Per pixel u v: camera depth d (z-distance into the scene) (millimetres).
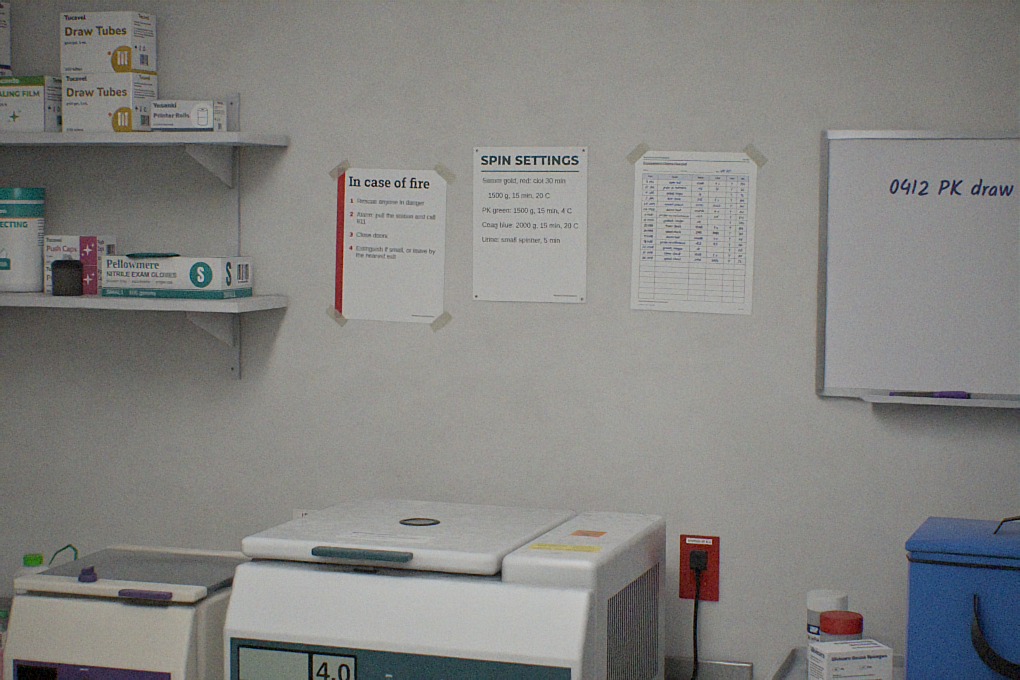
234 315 3546
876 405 3182
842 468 3208
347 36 3446
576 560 2788
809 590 3241
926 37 3114
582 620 2735
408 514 3169
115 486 3668
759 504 3259
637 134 3283
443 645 2782
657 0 3255
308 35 3471
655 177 3277
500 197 3369
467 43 3372
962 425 3139
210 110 3430
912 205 3131
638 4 3267
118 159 3616
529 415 3383
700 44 3237
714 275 3255
